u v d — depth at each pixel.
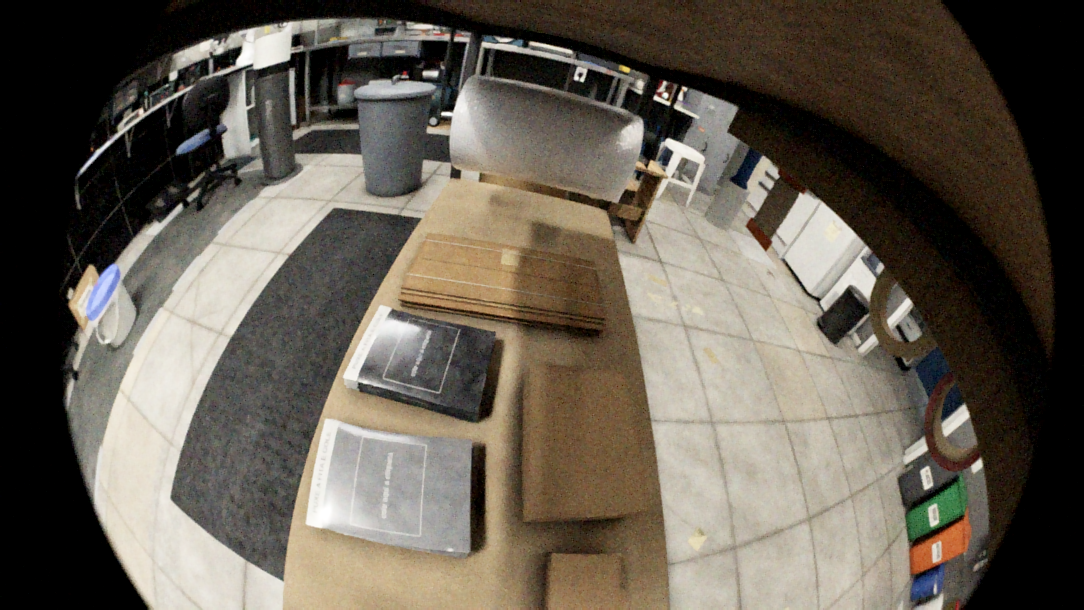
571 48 0.783
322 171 1.410
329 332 0.793
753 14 0.098
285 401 0.609
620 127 0.698
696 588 0.555
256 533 0.354
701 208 2.432
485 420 0.552
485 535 0.411
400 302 0.661
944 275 0.114
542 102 0.661
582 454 0.454
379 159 1.176
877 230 0.199
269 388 0.607
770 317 1.544
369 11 0.224
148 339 0.416
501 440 0.534
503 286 0.731
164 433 0.320
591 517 0.401
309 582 0.247
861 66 0.065
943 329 0.114
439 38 1.566
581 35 0.569
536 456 0.435
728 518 0.716
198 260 0.733
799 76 0.157
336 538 0.322
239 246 0.872
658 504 0.512
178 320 0.547
